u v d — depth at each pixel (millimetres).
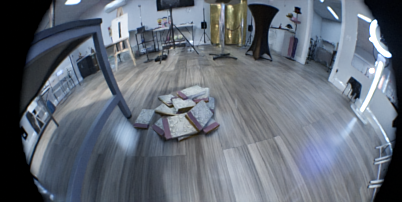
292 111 696
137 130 596
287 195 286
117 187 306
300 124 590
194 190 357
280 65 1657
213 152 497
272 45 2707
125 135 559
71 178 106
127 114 647
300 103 773
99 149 446
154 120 666
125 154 458
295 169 371
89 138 271
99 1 1085
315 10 1981
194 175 409
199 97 701
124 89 1056
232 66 1427
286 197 280
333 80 1284
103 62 384
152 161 449
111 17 1838
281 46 2338
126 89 1049
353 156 242
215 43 3119
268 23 1326
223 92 901
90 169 322
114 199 252
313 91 961
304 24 1553
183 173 415
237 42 3170
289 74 1323
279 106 747
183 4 2297
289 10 1771
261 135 557
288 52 2274
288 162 409
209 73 1227
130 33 2542
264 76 1186
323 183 252
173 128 526
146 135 570
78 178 136
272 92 904
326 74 1827
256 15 1299
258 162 439
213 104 742
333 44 2296
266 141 524
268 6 1026
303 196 252
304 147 453
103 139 511
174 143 537
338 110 664
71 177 109
